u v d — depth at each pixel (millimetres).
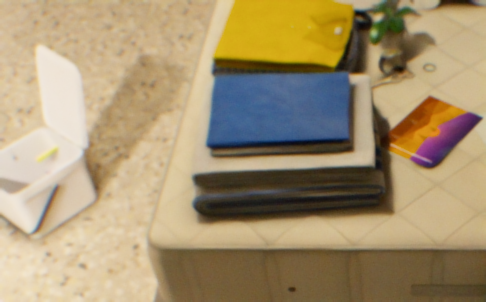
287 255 1651
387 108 1902
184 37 3098
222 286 1717
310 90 1706
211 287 1719
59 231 2458
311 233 1652
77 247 2417
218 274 1688
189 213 1686
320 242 1644
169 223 1668
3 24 3157
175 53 3033
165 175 1776
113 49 3050
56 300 2290
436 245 1643
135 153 2681
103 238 2440
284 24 1931
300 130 1625
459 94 1934
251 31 1914
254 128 1629
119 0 3262
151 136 2735
